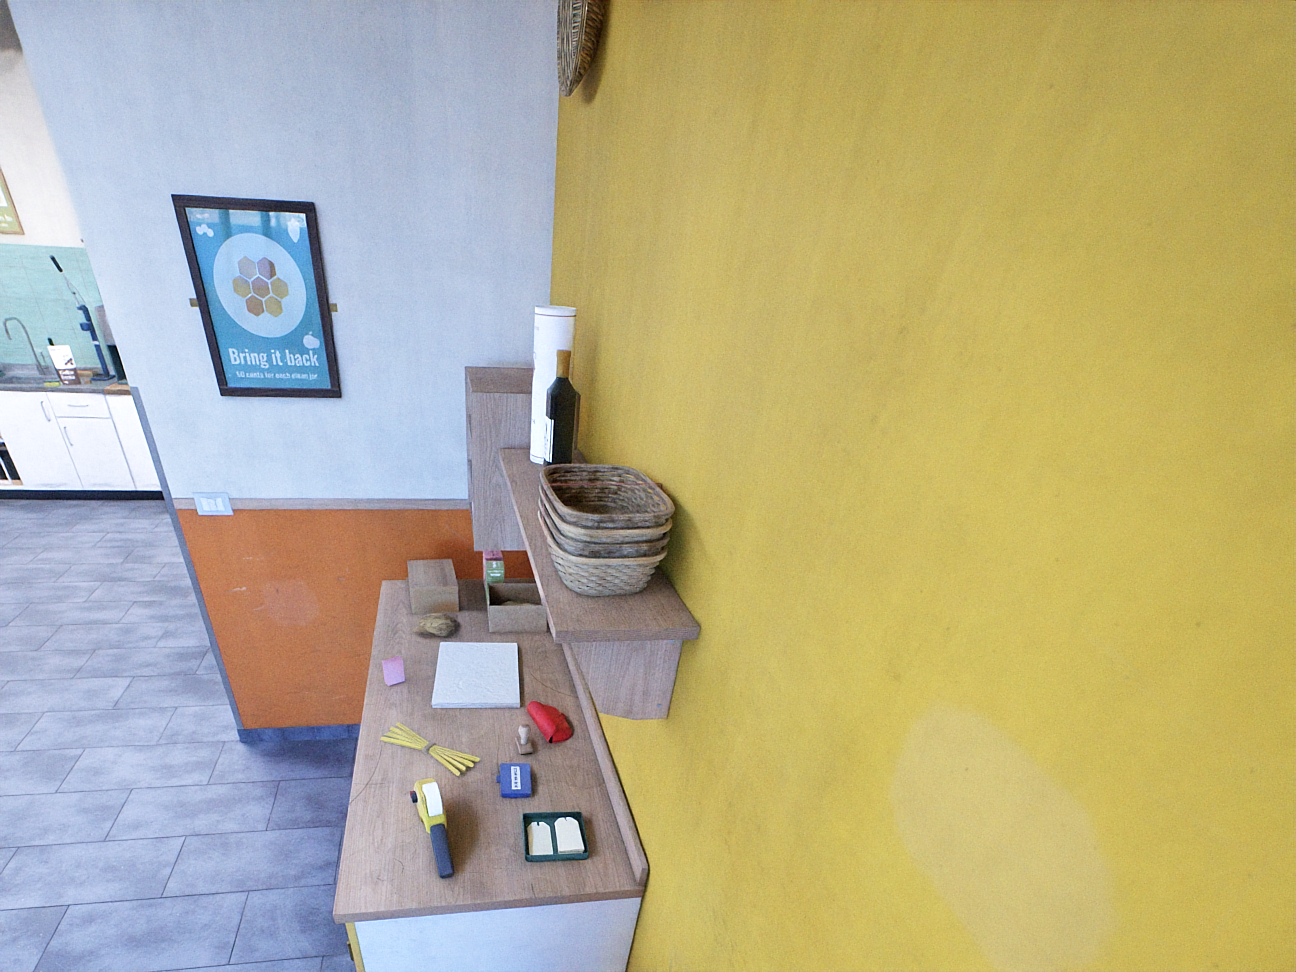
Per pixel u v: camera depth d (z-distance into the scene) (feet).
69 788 8.793
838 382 1.944
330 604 8.585
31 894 7.398
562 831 4.509
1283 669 0.933
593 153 4.710
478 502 5.948
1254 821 0.976
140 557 14.893
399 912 4.023
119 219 5.949
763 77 2.290
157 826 8.318
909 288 1.634
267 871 7.822
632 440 4.084
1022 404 1.332
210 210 5.975
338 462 7.507
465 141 5.949
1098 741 1.208
